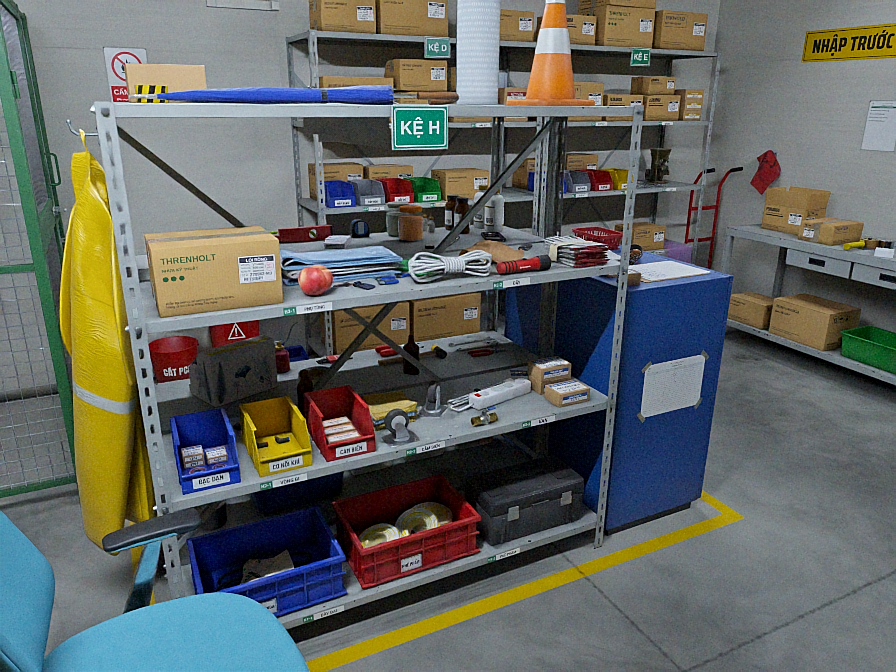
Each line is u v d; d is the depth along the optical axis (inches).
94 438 75.20
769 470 122.23
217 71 148.11
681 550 100.17
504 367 104.84
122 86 140.85
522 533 94.87
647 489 103.65
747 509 110.43
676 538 102.93
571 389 91.76
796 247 164.56
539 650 81.70
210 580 85.45
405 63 146.98
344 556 81.80
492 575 94.58
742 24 198.35
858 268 151.68
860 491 115.82
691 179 219.97
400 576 86.52
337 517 91.82
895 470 122.56
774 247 199.07
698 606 89.05
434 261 76.64
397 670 78.67
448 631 84.52
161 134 146.78
